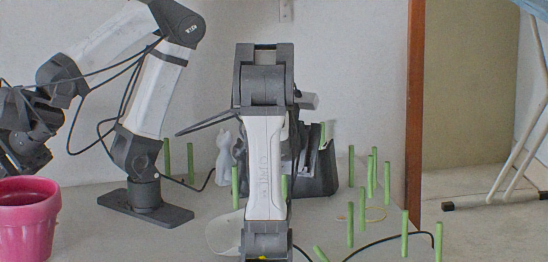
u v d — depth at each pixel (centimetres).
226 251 229.4
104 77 260.5
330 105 274.2
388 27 271.4
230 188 263.5
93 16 255.9
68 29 255.5
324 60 270.5
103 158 266.1
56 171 264.7
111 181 268.2
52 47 256.0
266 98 203.3
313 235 242.7
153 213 250.3
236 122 270.4
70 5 254.1
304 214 251.4
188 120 267.8
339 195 259.4
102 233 245.0
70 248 239.4
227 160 263.5
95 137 264.2
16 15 252.2
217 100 267.8
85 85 235.8
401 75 275.8
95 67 236.8
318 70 270.9
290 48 209.0
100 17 256.3
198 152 270.6
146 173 246.6
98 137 264.4
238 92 202.8
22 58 255.3
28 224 227.0
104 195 258.6
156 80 244.4
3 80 241.2
